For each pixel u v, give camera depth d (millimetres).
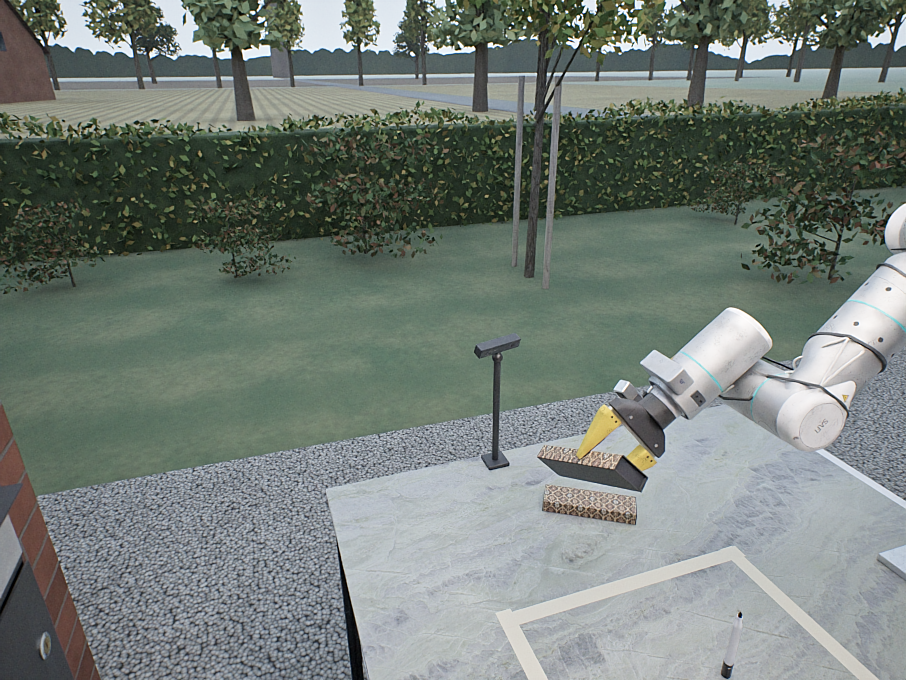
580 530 1385
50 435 3223
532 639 1122
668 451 1667
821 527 1388
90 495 2747
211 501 2696
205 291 5324
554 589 1229
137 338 4391
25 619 620
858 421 3246
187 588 2244
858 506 1453
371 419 3330
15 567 625
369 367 3917
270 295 5210
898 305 916
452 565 1291
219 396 3588
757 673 1057
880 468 2867
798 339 4245
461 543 1351
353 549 1338
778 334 4328
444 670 1067
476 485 1539
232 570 2321
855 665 1070
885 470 2853
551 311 4791
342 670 1929
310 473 2875
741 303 4904
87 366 3979
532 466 1610
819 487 1519
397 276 5657
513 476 1571
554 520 1416
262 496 2723
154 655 1990
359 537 1372
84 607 2173
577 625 1149
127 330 4531
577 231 7153
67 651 1011
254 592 2222
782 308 4792
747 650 1098
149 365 3982
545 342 4246
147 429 3265
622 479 979
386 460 2963
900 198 8651
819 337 966
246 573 2307
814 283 5333
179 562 2364
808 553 1314
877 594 1212
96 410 3457
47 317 4791
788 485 1527
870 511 1436
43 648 646
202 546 2441
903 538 1354
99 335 4450
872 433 3139
